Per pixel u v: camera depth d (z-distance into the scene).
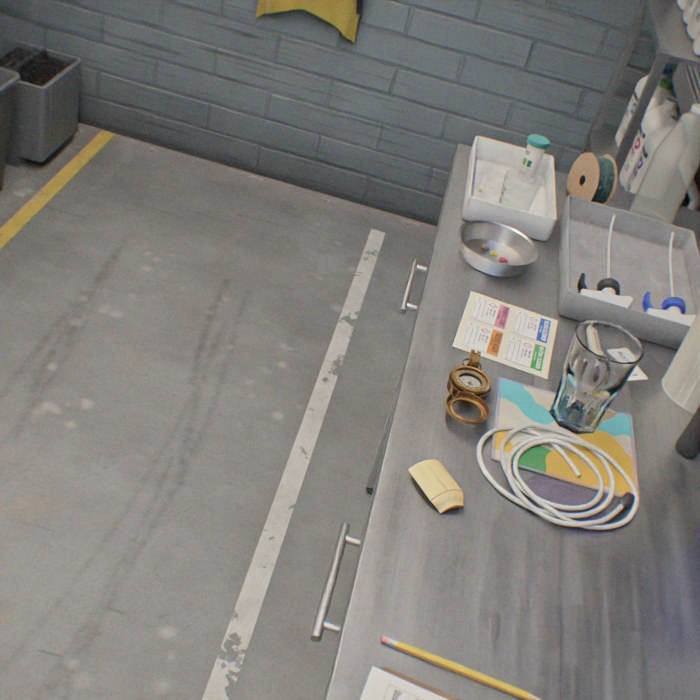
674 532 1.114
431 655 0.897
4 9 3.350
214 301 2.844
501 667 0.912
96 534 2.075
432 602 0.956
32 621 1.876
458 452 1.144
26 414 2.314
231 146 3.478
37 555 2.000
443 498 1.057
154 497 2.193
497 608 0.968
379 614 0.931
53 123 3.174
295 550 2.159
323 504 2.289
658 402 1.315
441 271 1.467
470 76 3.174
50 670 1.802
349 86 3.271
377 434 2.529
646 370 1.371
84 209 3.089
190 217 3.189
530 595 0.991
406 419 1.171
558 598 0.996
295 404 2.554
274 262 3.082
